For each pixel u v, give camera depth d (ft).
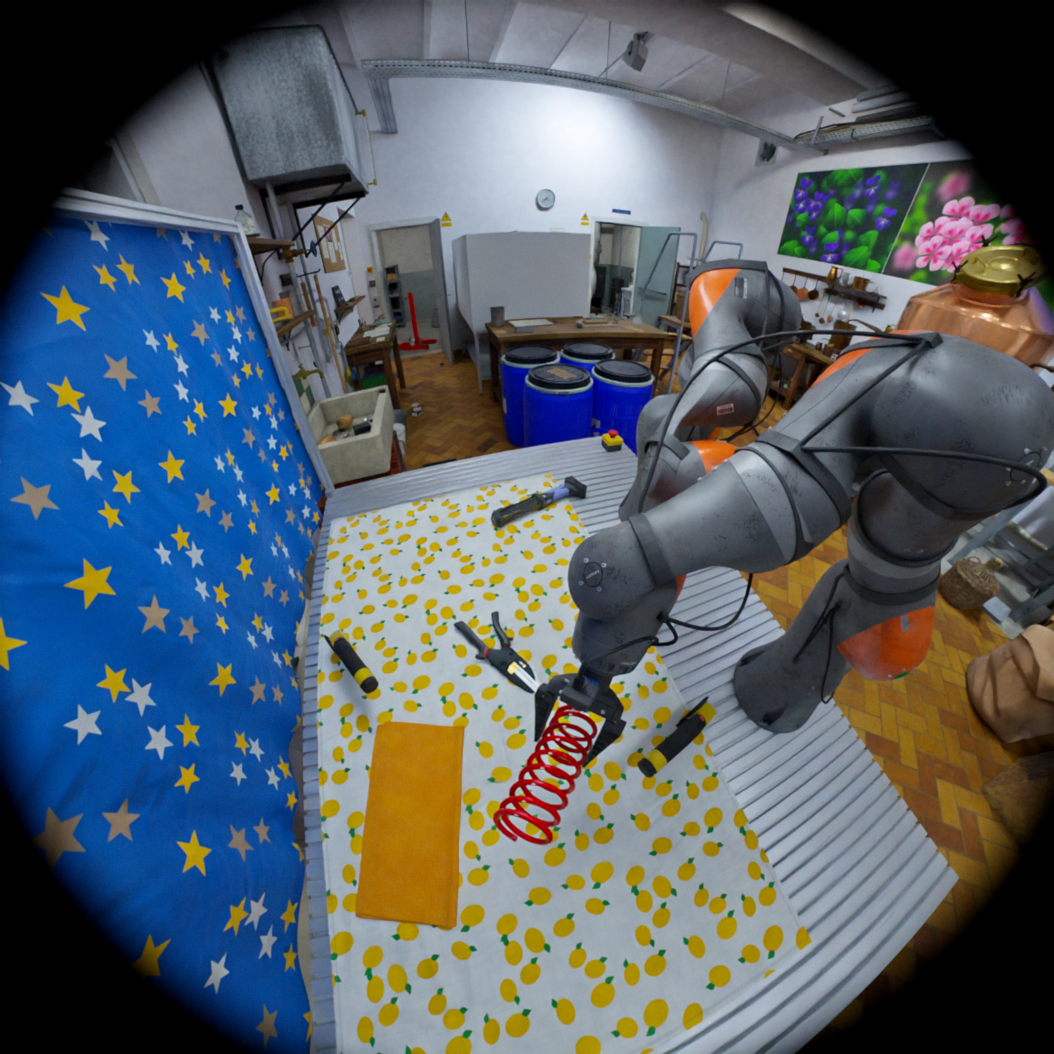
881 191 7.158
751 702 2.241
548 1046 0.988
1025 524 6.162
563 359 8.779
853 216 8.319
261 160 3.178
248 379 2.462
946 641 4.990
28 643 0.655
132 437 1.231
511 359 8.168
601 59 8.121
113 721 0.860
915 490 0.755
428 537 3.670
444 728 2.277
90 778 0.714
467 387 13.354
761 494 0.962
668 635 2.829
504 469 4.554
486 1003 1.124
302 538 3.309
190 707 1.315
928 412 0.628
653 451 1.685
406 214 12.019
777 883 1.440
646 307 17.133
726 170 12.312
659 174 12.734
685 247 15.848
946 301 4.756
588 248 9.586
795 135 8.738
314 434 5.939
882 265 8.142
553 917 1.444
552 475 4.420
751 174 11.251
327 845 1.658
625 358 12.147
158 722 1.071
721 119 7.768
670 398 2.821
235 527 2.103
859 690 4.590
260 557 2.390
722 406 1.587
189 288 1.608
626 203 13.666
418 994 1.136
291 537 3.129
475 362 13.483
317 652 2.693
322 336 6.501
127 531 1.129
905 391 0.684
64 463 0.848
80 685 0.785
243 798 1.387
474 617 2.989
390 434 6.276
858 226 8.319
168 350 1.475
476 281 9.646
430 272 23.101
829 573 1.731
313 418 5.947
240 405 2.301
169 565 1.389
